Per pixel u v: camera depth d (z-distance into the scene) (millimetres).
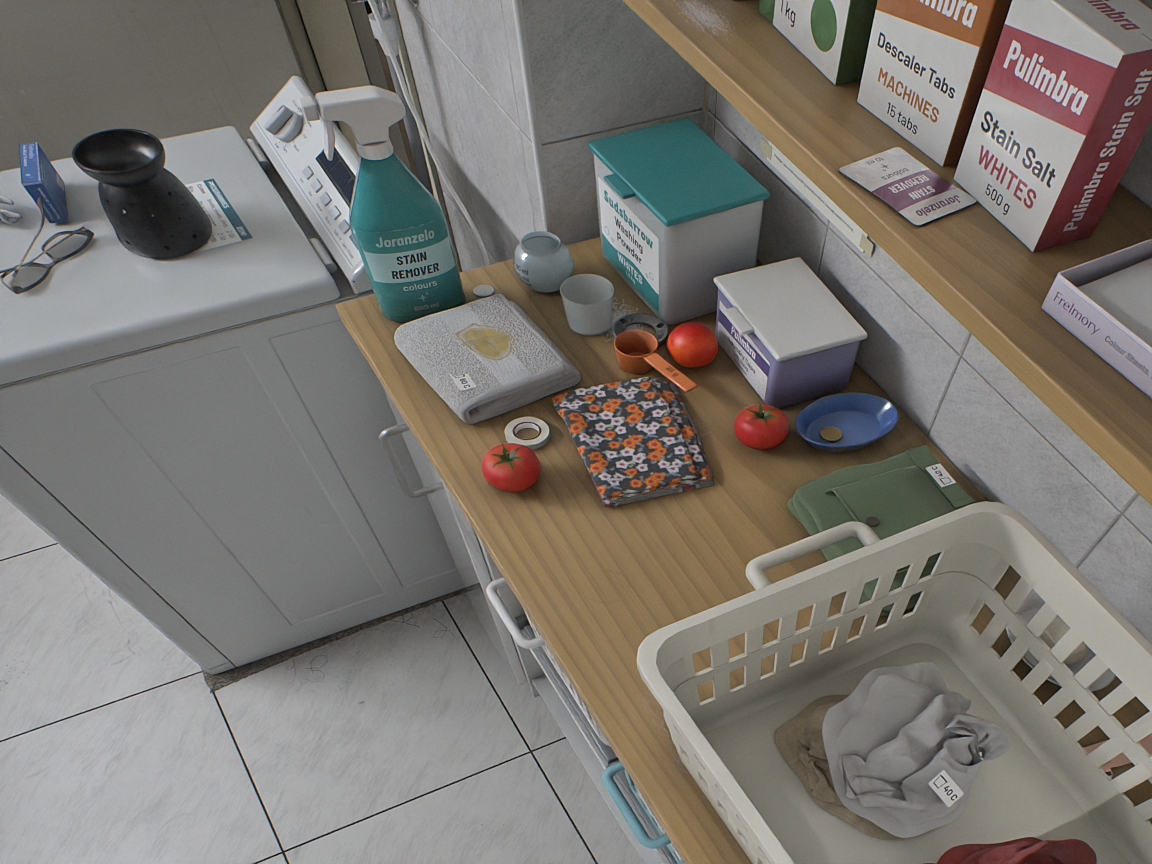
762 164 1078
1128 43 517
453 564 1807
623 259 1108
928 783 718
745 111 722
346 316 1088
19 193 1182
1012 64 581
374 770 1702
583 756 1646
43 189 1113
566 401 1024
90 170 1031
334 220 1185
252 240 1165
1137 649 703
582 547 948
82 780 1659
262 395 1254
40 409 1122
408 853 1631
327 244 1189
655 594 925
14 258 1123
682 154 1024
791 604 732
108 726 1712
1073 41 536
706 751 633
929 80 646
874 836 810
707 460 1014
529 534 952
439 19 1132
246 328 1153
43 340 1066
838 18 684
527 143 1079
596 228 1203
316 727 1736
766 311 1002
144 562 1423
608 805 1607
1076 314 588
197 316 1110
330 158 896
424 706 1771
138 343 1104
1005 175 627
